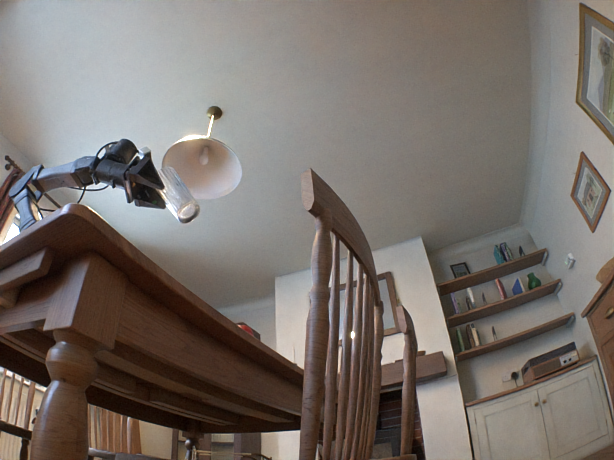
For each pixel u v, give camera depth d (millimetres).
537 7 1449
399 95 2046
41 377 942
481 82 1933
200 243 3145
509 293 2818
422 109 2121
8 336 683
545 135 2120
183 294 595
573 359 1870
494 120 2156
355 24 1696
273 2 1597
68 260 496
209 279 3624
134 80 1896
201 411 1310
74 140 2189
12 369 843
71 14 1498
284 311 3299
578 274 2068
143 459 410
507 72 1854
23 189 814
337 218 596
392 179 2604
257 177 2560
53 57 1682
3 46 1533
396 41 1765
